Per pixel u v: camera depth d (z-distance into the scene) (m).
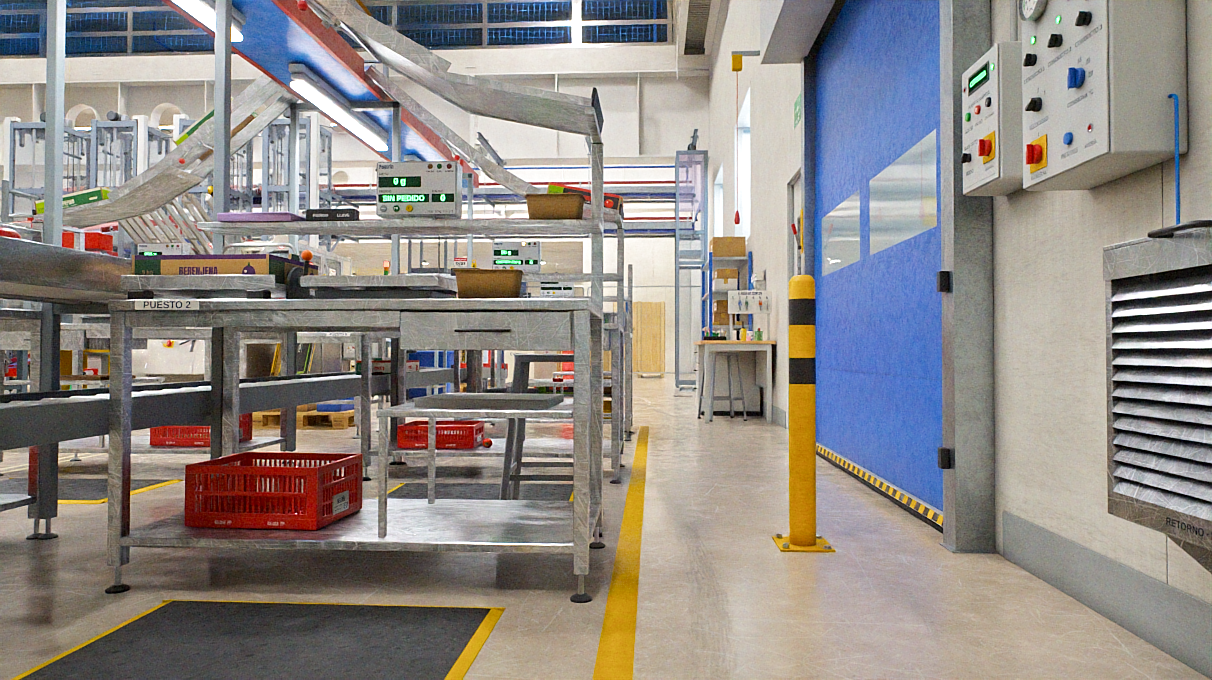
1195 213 1.584
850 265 4.117
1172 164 1.654
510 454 2.726
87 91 16.392
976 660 1.626
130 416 2.113
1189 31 1.602
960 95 2.542
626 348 5.608
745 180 10.604
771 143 7.304
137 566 2.323
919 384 3.003
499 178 4.200
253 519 2.166
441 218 2.550
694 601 2.007
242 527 2.167
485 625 1.811
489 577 2.217
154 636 1.731
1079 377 2.015
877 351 3.593
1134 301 1.499
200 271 2.124
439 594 2.061
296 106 4.494
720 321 8.985
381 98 4.425
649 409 8.631
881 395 3.504
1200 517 1.291
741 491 3.585
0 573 2.248
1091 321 1.960
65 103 16.415
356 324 2.054
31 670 1.557
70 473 4.077
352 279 2.087
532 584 2.151
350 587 2.121
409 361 5.208
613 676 1.542
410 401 9.930
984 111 2.282
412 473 4.096
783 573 2.261
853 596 2.050
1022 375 2.327
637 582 2.170
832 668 1.584
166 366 7.134
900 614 1.910
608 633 1.777
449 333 2.028
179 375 7.130
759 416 7.726
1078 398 2.020
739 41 10.049
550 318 2.014
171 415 2.455
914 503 3.003
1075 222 2.035
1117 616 1.839
